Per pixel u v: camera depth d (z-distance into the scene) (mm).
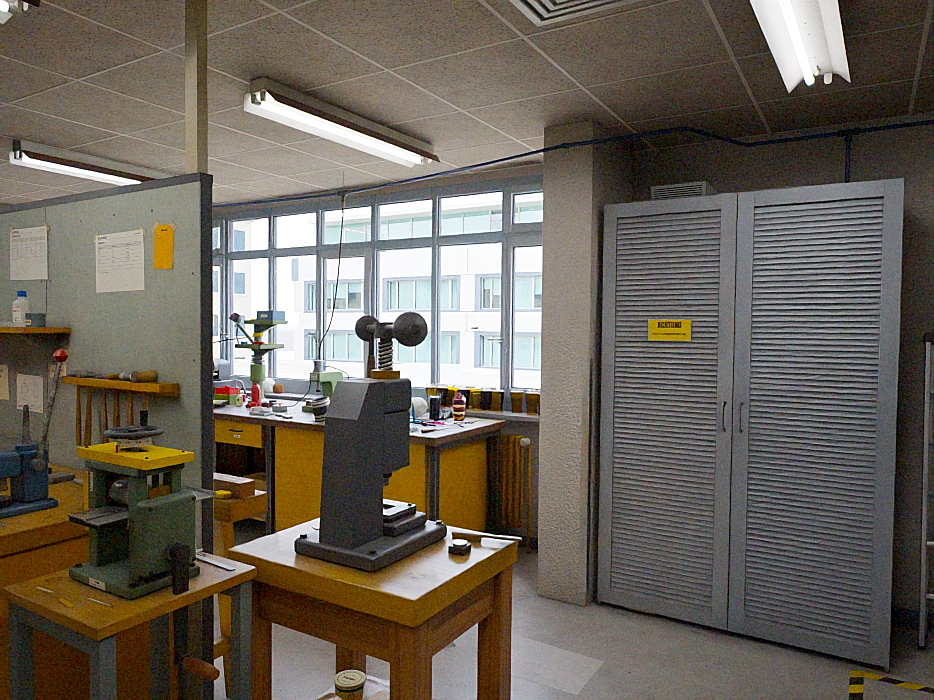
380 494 1914
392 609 1625
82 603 1553
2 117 3428
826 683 2736
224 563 1824
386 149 3618
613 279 3392
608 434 3426
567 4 2138
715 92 2967
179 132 3664
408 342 1694
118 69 2766
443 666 2843
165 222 2232
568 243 3460
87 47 2550
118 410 2333
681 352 3238
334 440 1859
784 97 3021
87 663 1951
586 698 2607
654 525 3319
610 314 3405
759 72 2731
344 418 1844
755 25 2311
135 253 2323
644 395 3330
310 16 2277
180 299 2200
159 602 1563
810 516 2953
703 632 3186
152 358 2287
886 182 2771
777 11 2077
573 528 3484
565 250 3470
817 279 2926
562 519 3515
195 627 2199
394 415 1958
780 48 2289
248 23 2330
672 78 2806
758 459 3058
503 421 4184
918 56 2553
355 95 3050
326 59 2641
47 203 2618
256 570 1799
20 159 3904
